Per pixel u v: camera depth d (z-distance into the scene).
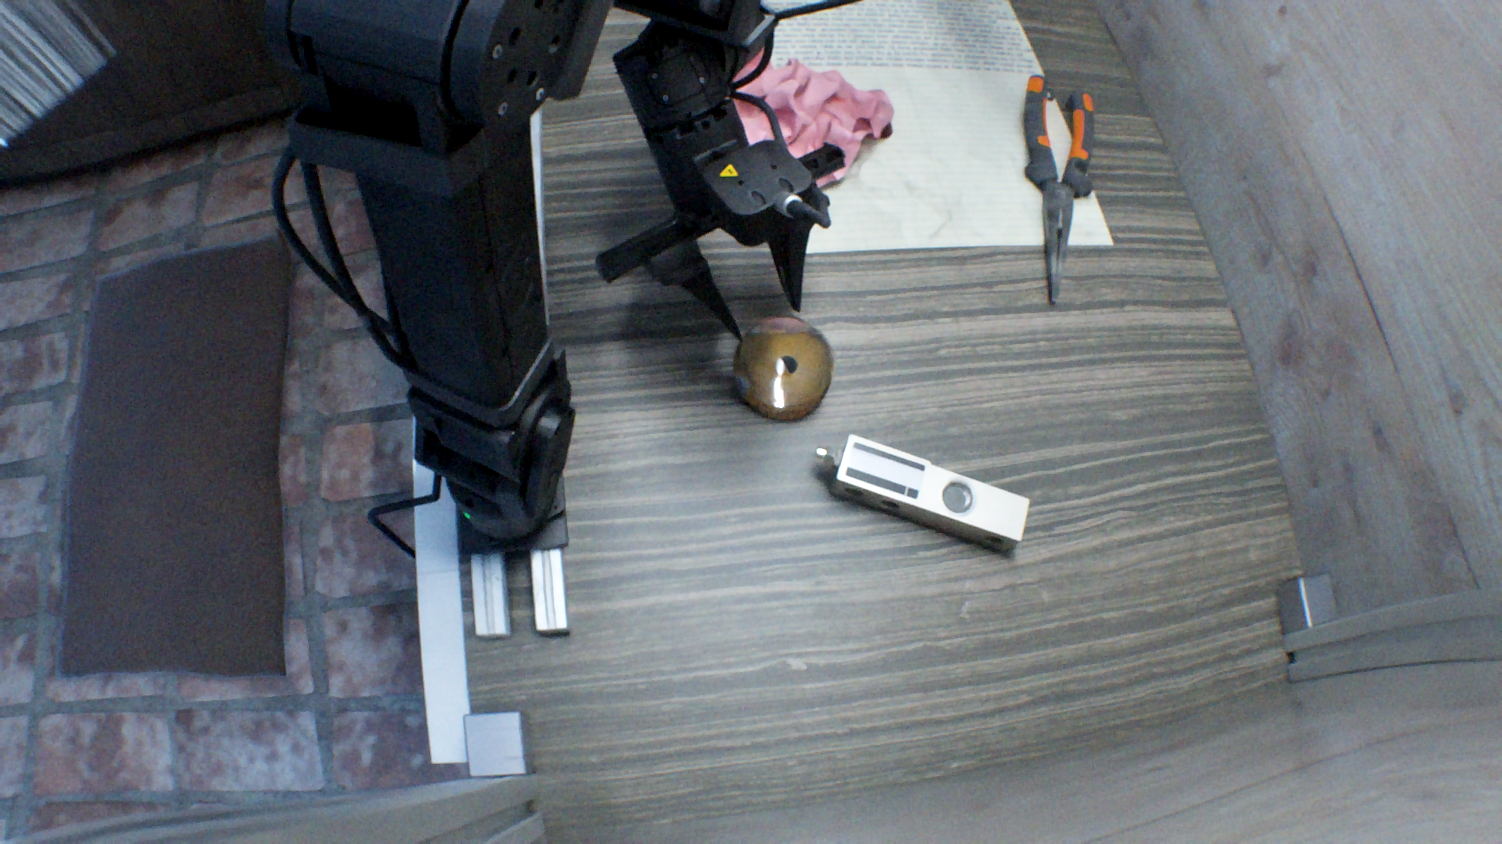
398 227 0.292
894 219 0.674
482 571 0.545
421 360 0.386
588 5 0.236
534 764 0.526
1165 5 0.669
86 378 1.323
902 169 0.691
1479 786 0.170
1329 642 0.522
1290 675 0.567
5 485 1.253
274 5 0.207
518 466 0.441
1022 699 0.558
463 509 0.492
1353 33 0.472
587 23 0.241
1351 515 0.537
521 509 0.473
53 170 1.384
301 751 1.166
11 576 1.200
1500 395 0.410
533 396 0.437
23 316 1.367
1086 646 0.572
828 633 0.566
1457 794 0.165
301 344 1.384
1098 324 0.657
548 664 0.548
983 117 0.719
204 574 1.234
